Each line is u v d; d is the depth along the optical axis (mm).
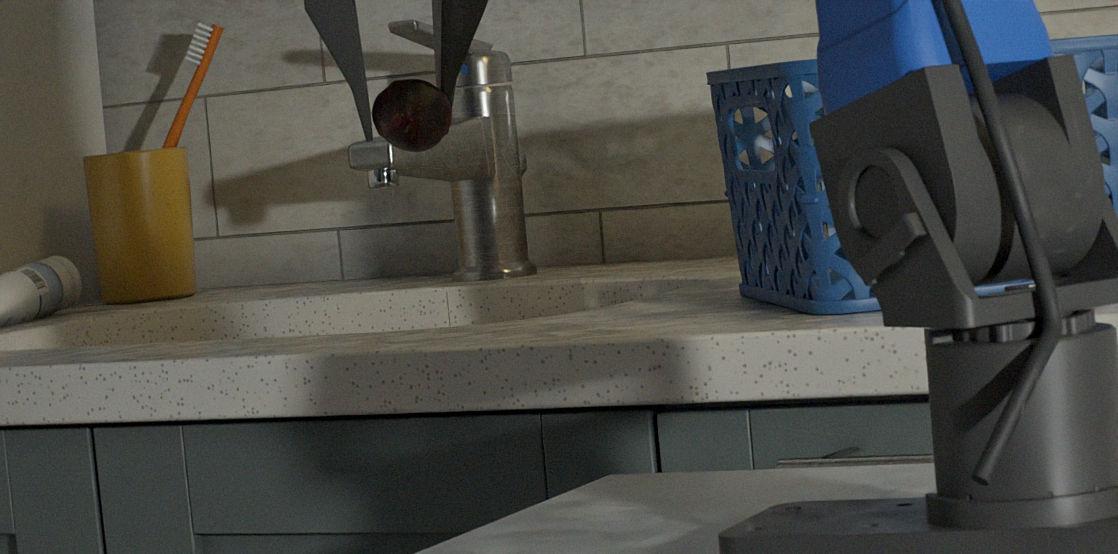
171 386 1322
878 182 869
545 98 1802
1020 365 847
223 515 1340
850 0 889
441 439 1280
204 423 1341
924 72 854
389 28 1670
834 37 895
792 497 1028
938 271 846
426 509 1287
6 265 1856
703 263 1698
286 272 1906
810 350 1170
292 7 1884
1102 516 850
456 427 1275
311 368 1285
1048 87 884
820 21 903
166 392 1324
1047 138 875
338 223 1883
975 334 862
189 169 1935
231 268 1926
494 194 1729
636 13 1767
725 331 1198
